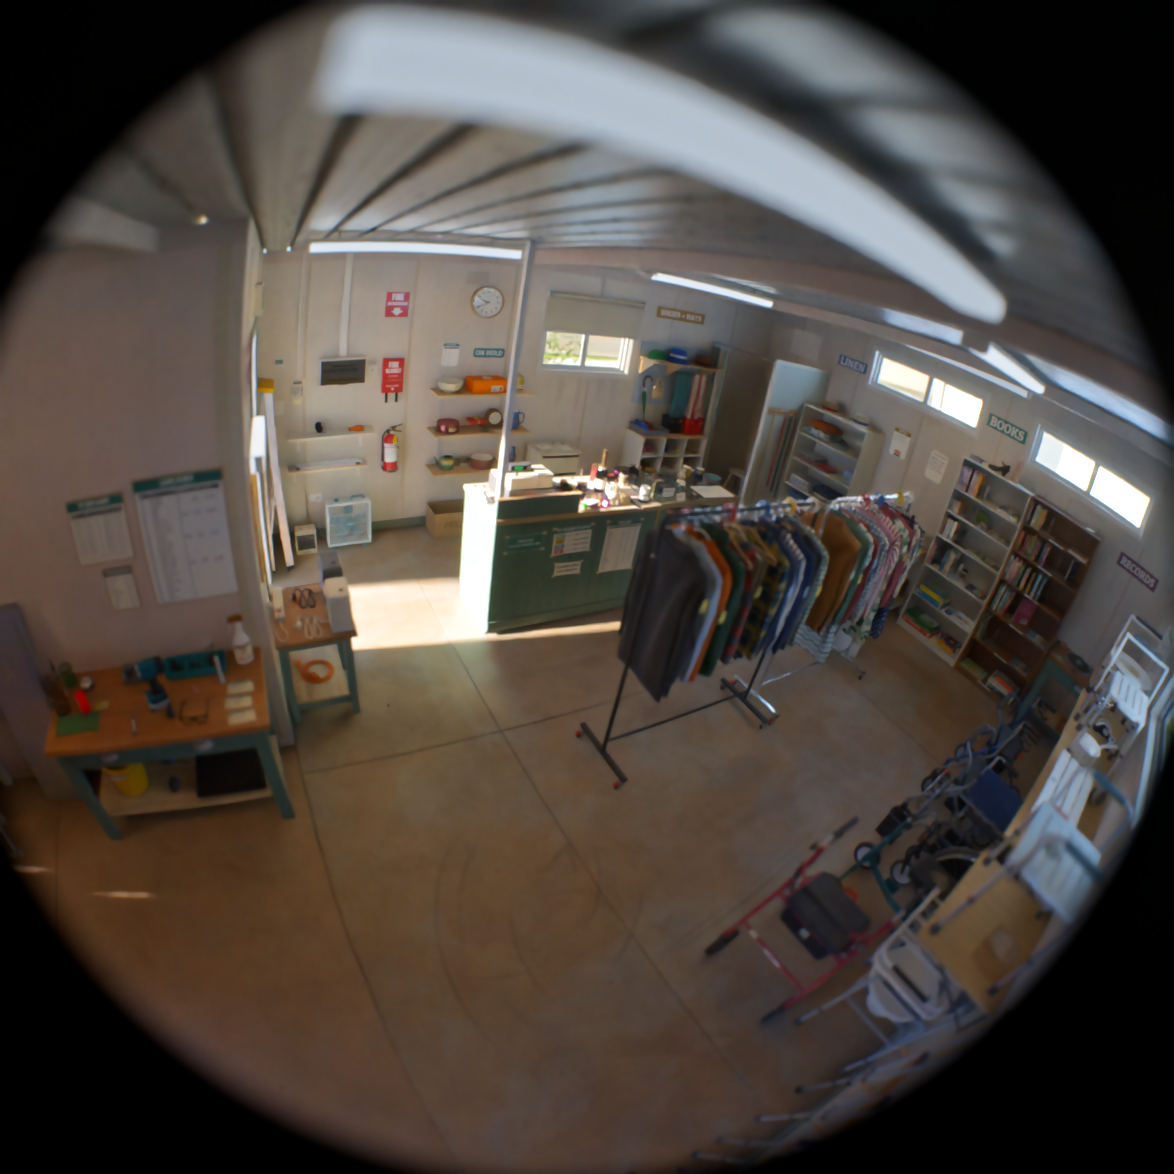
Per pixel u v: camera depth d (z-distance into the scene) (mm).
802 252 1510
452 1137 1195
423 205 1639
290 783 2606
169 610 2112
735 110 386
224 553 2137
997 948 1122
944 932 1243
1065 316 788
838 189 482
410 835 2508
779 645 2982
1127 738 1863
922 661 4452
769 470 5835
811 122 455
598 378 5417
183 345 1633
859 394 5275
